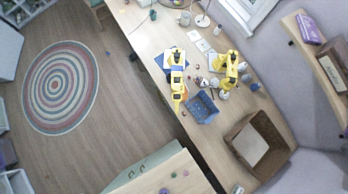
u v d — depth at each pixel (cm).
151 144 159.1
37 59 174.4
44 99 163.6
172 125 164.2
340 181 42.1
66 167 148.4
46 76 169.7
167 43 102.0
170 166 75.4
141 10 107.6
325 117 59.8
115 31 186.2
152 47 100.9
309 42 40.8
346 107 37.7
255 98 96.2
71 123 159.1
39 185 140.0
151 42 101.7
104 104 166.0
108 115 163.7
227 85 74.3
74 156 151.8
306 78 62.6
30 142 151.0
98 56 178.0
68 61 175.0
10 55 156.4
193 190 73.0
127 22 104.8
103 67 175.2
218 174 85.3
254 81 98.7
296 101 76.3
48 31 185.0
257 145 87.0
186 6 109.8
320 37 40.2
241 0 81.6
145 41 101.8
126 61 177.7
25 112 158.1
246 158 85.0
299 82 68.2
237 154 78.4
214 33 103.3
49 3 189.3
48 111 160.4
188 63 99.3
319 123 65.2
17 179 129.1
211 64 97.9
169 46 101.5
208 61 100.3
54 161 148.7
